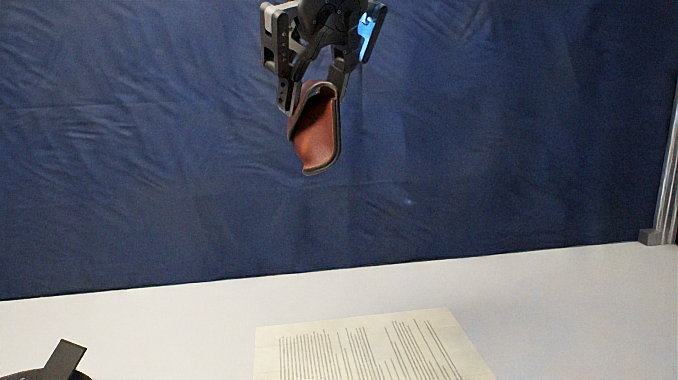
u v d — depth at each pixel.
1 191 0.759
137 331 0.699
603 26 0.819
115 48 0.721
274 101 0.774
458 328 0.678
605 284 0.786
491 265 0.867
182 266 0.831
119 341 0.676
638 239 0.943
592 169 0.895
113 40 0.718
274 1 0.731
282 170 0.807
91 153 0.756
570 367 0.589
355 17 0.420
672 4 0.823
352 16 0.417
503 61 0.808
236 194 0.813
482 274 0.834
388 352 0.630
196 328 0.701
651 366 0.586
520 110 0.840
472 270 0.850
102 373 0.609
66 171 0.763
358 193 0.842
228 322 0.714
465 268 0.859
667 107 0.876
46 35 0.703
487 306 0.732
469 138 0.841
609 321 0.682
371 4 0.447
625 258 0.876
